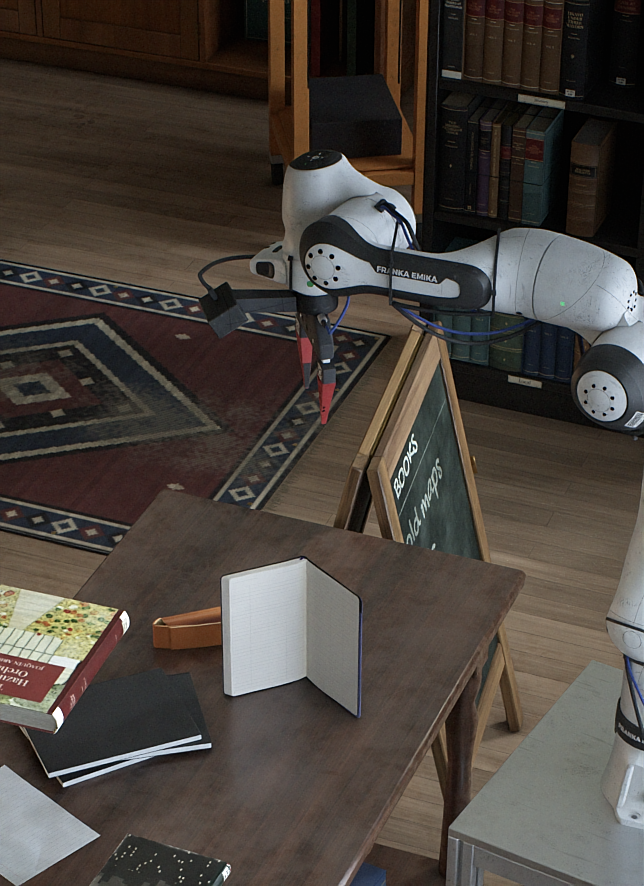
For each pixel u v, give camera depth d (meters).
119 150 6.730
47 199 6.505
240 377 5.781
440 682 3.636
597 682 3.648
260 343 5.903
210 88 7.017
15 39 7.163
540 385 5.590
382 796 3.438
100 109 6.936
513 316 5.522
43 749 3.475
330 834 3.377
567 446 5.557
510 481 5.447
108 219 6.414
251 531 3.938
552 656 4.957
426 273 3.048
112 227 6.379
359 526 4.505
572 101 5.134
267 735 3.542
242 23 7.101
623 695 3.349
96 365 5.827
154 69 7.048
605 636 5.008
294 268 3.228
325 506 5.372
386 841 4.529
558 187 5.438
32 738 3.494
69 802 3.430
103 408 5.678
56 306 6.048
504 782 3.473
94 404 5.692
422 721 3.565
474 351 5.619
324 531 3.937
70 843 3.364
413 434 4.136
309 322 3.300
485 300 3.051
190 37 6.894
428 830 4.552
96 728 3.511
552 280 3.017
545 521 5.326
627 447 5.555
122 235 6.344
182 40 6.909
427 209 5.422
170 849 3.121
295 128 6.027
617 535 5.285
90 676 3.328
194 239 6.324
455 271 3.035
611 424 3.028
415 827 4.559
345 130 6.136
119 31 6.969
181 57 6.946
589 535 5.285
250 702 3.600
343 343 5.902
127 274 6.182
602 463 5.503
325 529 3.941
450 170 5.355
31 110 6.936
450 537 4.343
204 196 6.512
